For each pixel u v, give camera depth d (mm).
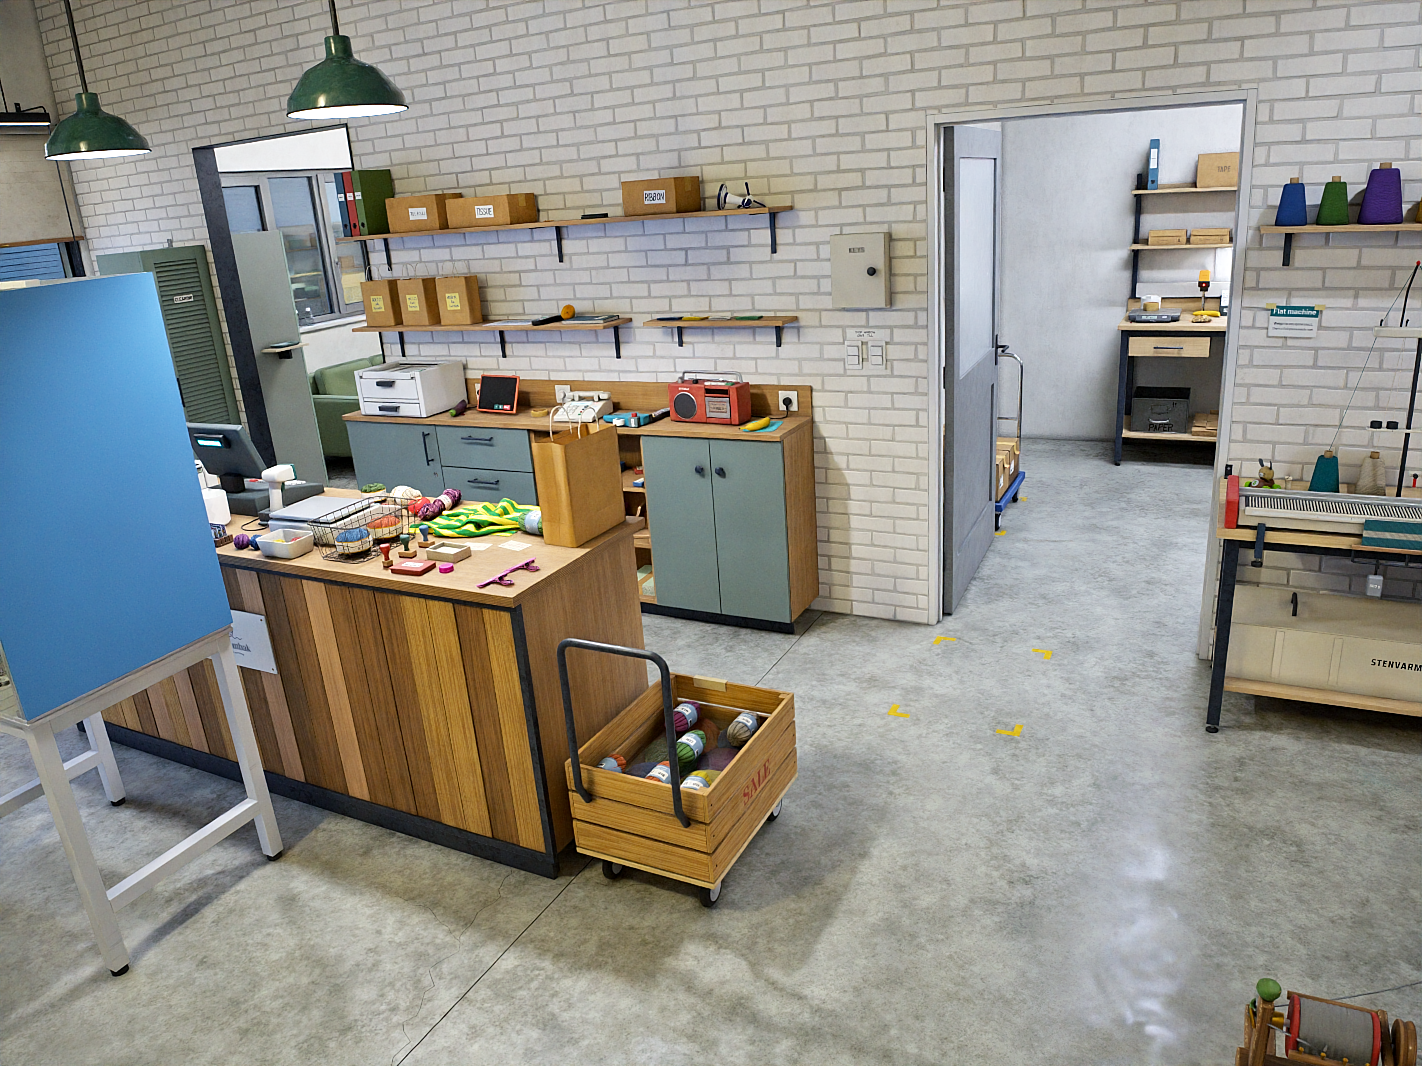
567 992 2437
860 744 3436
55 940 2716
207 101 5256
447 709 2806
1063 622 4235
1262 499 3077
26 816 3330
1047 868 2746
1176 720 3423
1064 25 3354
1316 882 2594
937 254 3834
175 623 2634
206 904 2838
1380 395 3275
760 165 4003
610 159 4293
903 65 3633
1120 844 2818
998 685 3758
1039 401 7069
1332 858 2677
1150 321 6068
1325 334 3295
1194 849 2768
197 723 3442
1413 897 2503
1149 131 6214
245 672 3209
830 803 3120
